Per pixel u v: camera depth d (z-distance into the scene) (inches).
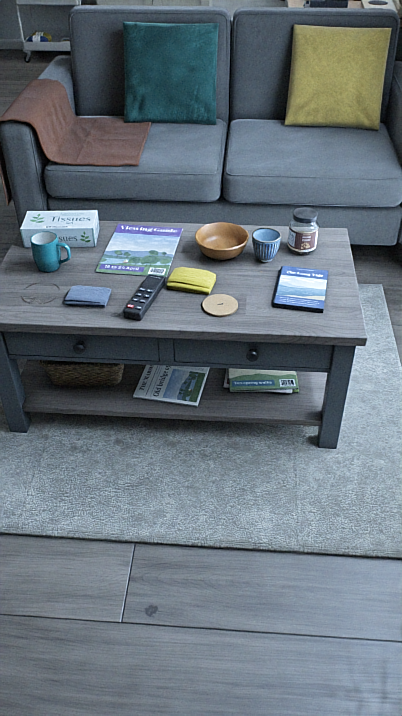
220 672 57.69
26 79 181.40
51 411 76.91
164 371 80.82
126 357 70.52
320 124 106.54
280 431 78.99
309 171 95.21
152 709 55.36
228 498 71.41
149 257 76.18
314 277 72.09
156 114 106.88
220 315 67.49
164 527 68.61
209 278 71.47
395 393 83.86
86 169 96.92
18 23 199.19
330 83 102.32
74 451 76.71
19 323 67.09
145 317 67.67
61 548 67.38
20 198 100.68
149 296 68.69
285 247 78.07
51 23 198.50
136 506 70.68
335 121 105.34
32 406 76.73
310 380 79.87
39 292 71.23
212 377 80.40
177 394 77.68
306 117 106.26
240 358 69.41
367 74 101.93
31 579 64.70
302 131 106.88
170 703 55.72
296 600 62.84
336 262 75.48
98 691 56.51
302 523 68.89
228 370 80.49
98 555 66.73
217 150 101.61
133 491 72.22
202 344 68.54
